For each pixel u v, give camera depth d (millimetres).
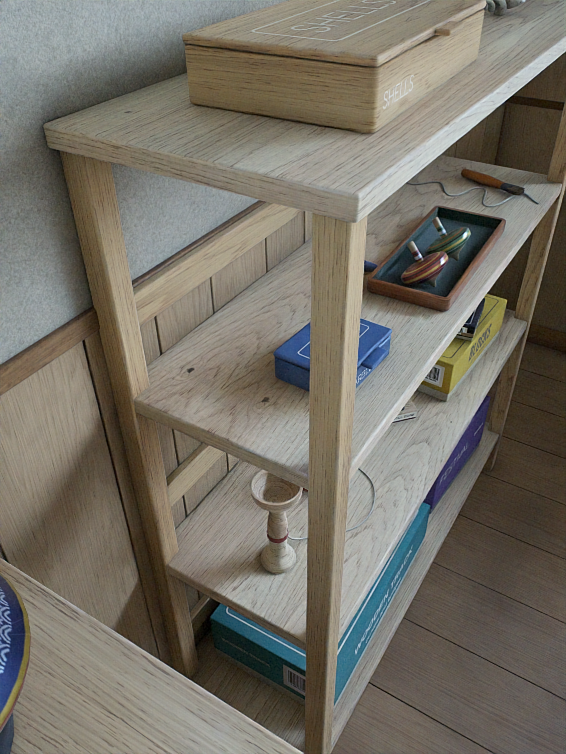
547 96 1667
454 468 1389
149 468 793
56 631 485
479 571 1404
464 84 627
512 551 1443
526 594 1359
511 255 989
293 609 847
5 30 499
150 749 420
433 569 1409
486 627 1302
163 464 818
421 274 857
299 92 526
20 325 600
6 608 380
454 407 1152
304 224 996
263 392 730
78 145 539
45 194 578
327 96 516
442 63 605
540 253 1269
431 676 1226
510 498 1561
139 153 508
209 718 435
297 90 526
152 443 782
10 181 544
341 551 700
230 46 535
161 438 848
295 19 592
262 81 537
